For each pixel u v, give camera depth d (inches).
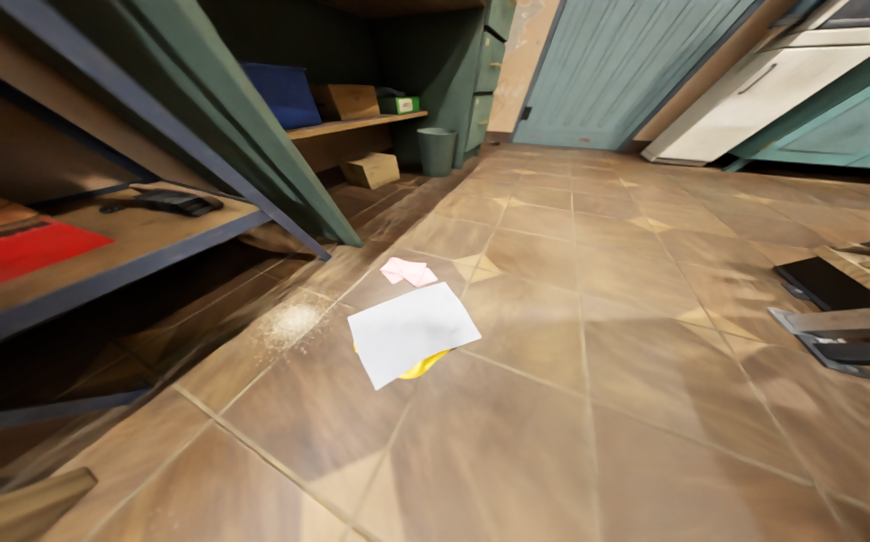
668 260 20.31
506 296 16.66
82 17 7.91
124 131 15.15
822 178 39.67
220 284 17.53
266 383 11.67
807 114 33.23
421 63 28.85
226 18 16.33
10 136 11.96
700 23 35.19
